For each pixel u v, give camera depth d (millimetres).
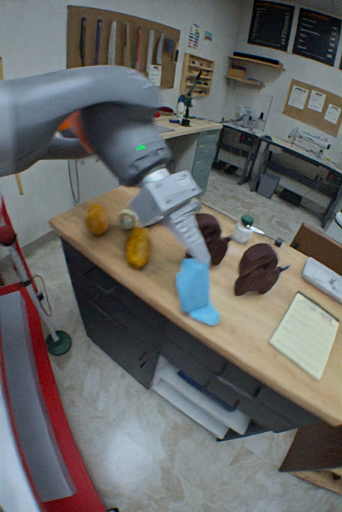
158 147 324
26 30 782
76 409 1006
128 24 1186
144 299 527
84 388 1092
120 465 835
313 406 343
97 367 1186
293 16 1553
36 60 967
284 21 1679
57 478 554
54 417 792
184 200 350
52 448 632
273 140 2453
